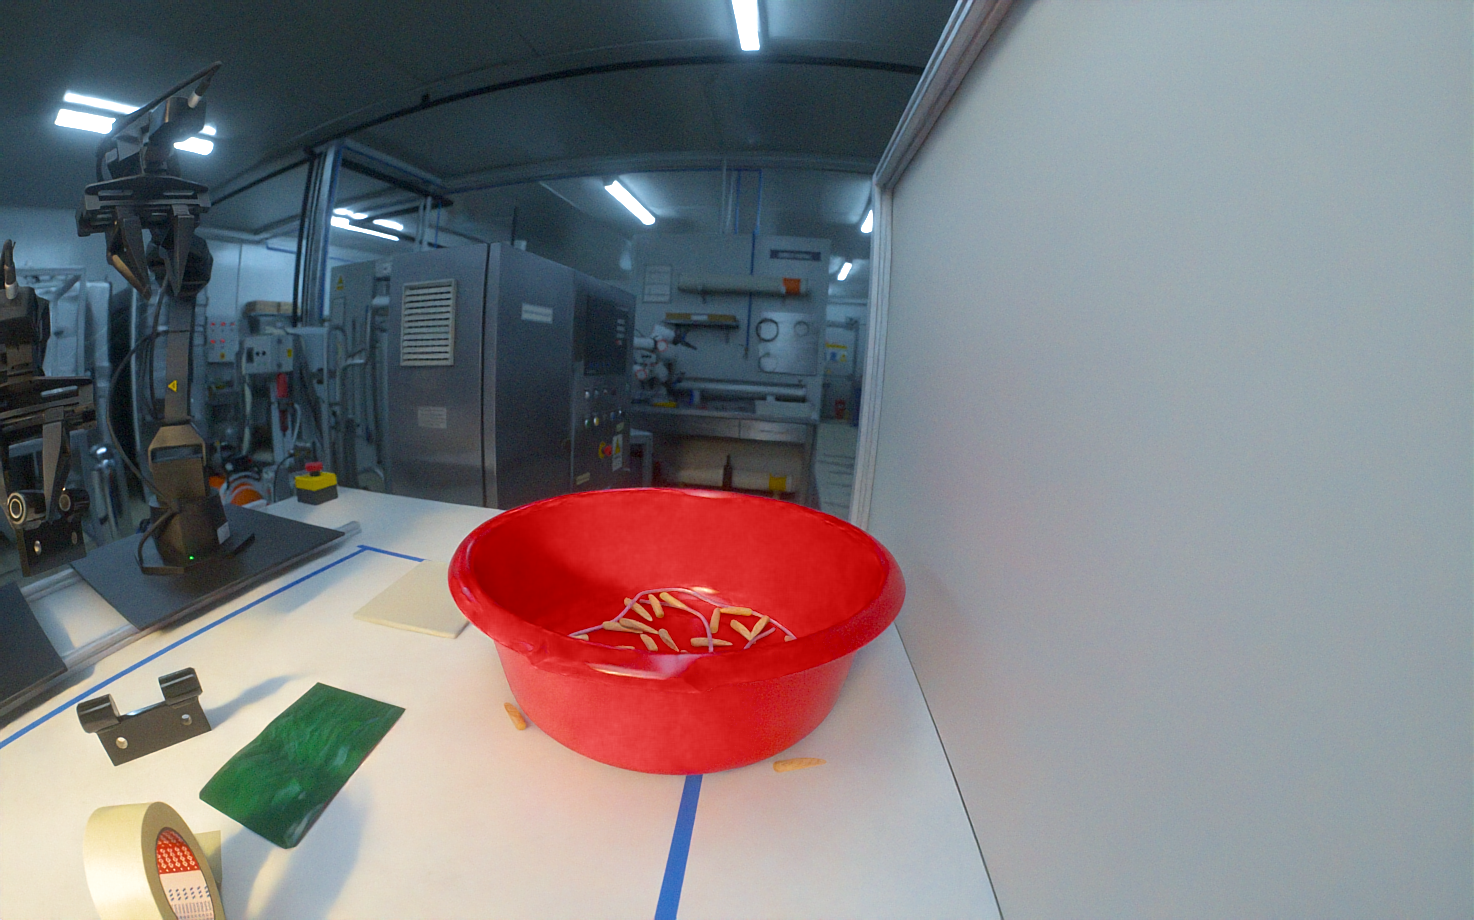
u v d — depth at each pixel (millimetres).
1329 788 51
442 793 274
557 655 258
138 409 2436
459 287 1016
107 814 74
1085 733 186
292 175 3149
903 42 1952
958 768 323
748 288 3694
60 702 151
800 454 4046
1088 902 134
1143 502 177
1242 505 117
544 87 2577
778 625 562
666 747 303
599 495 586
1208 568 131
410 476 1121
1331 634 70
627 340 1913
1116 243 193
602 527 588
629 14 1872
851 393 10376
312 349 2303
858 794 316
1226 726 103
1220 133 106
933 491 496
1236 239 113
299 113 2171
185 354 458
